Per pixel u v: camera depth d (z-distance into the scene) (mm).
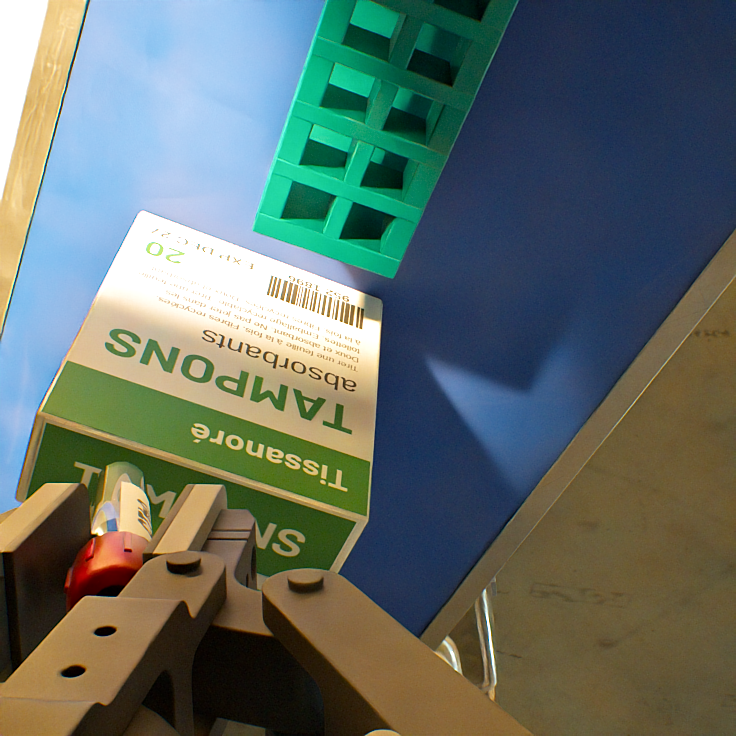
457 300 462
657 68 391
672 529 1868
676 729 2259
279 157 358
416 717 100
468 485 534
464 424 508
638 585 1968
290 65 397
